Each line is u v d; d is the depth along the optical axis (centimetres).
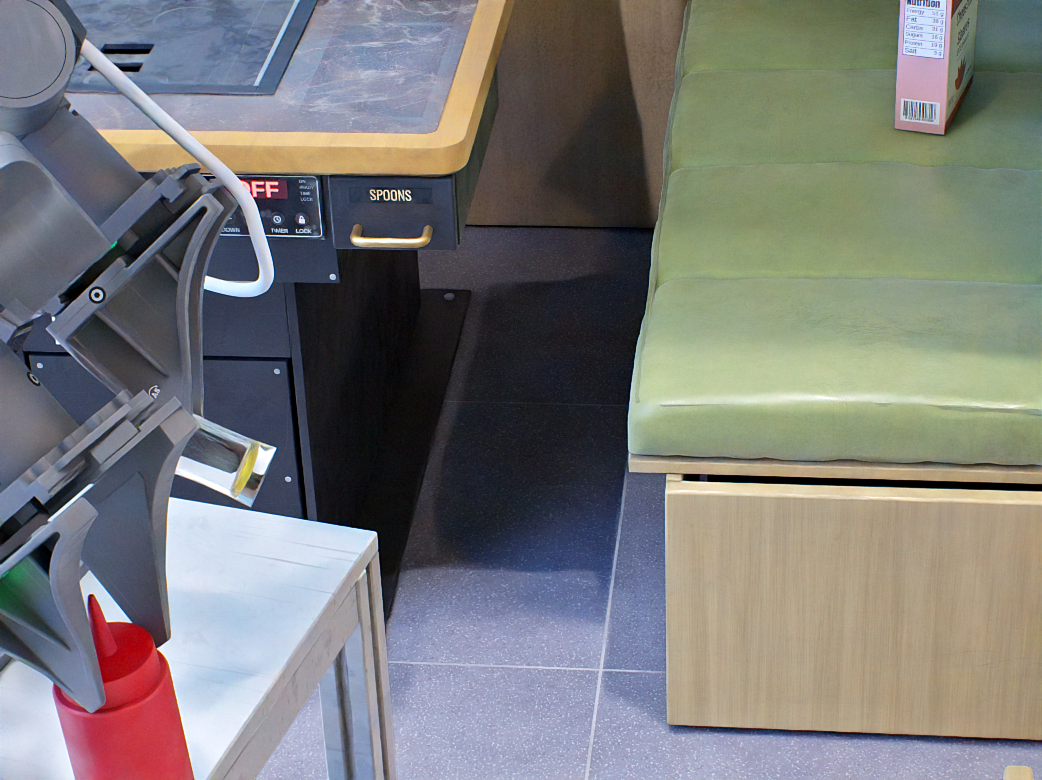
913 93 310.4
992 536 262.0
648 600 303.1
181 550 174.9
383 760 185.3
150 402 110.2
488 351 356.9
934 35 305.5
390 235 248.8
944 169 305.5
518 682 290.0
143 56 265.0
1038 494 260.5
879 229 291.8
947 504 260.5
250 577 171.7
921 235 290.2
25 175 106.2
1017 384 260.5
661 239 294.8
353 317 312.2
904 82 310.2
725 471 265.2
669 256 290.2
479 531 317.3
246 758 159.3
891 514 261.9
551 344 357.9
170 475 112.0
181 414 110.2
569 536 315.6
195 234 116.4
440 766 277.5
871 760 275.6
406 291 353.6
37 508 109.2
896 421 258.9
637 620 299.6
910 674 272.6
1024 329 270.4
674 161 313.5
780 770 274.7
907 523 262.3
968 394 259.3
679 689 277.3
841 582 267.2
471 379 350.2
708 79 332.5
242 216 256.4
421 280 376.2
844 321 273.0
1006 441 258.7
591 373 350.4
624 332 360.1
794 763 275.6
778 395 260.4
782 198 300.2
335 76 258.1
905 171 304.5
